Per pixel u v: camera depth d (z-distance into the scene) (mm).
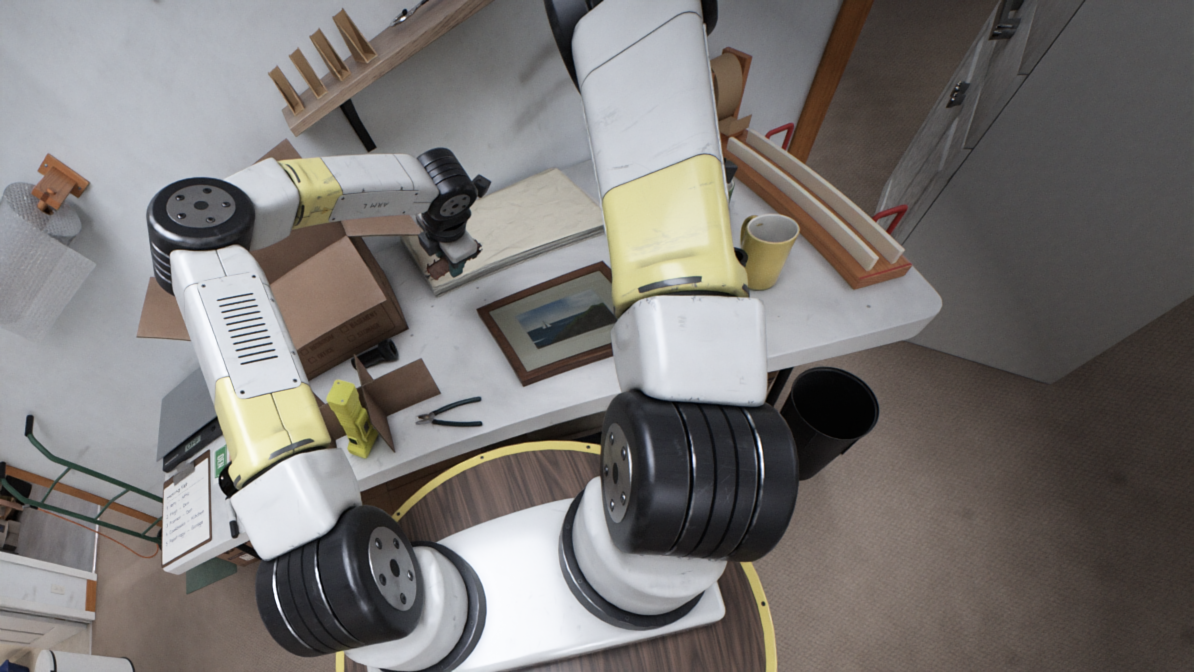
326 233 650
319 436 299
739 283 93
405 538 353
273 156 461
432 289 647
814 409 484
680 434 151
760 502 136
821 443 444
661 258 115
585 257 451
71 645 3263
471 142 431
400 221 488
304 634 351
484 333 603
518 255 519
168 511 1177
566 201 428
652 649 340
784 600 658
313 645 362
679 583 238
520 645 397
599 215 394
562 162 423
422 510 525
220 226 231
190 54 275
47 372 1060
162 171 507
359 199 268
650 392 160
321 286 582
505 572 410
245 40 261
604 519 270
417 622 346
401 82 329
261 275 259
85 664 2278
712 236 87
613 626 335
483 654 422
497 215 529
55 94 292
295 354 284
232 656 2001
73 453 1520
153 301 712
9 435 1305
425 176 254
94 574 3042
